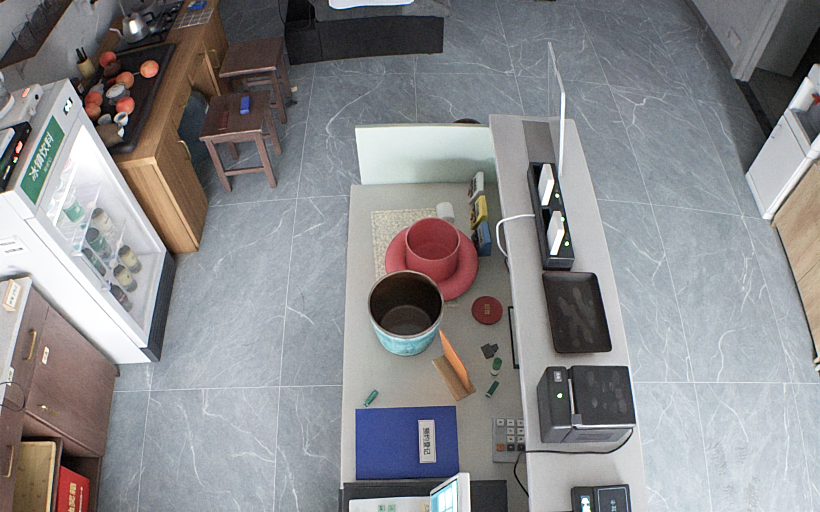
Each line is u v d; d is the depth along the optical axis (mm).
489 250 1652
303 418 2346
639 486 1166
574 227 1377
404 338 1432
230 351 2452
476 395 1549
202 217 2602
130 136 1965
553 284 1318
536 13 3246
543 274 1310
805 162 2151
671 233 2603
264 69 2485
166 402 2387
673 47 3156
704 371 2362
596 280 1305
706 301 2476
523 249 1357
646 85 2989
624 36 3175
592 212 1393
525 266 1341
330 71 3040
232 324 2494
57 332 1867
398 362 1586
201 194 2562
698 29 3266
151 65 2026
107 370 2280
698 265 2541
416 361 1585
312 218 2663
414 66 3032
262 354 2442
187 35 2225
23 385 1655
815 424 2261
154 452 2317
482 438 1511
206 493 2256
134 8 2251
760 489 2179
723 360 2377
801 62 3218
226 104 2393
